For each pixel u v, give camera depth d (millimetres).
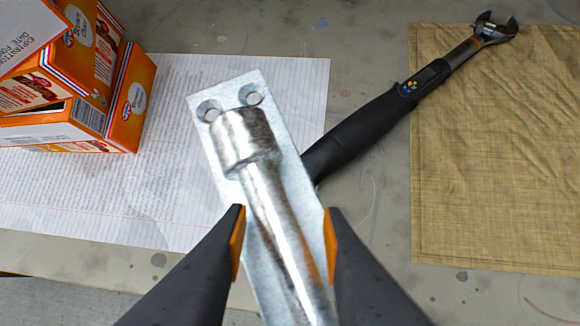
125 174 450
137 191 440
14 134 381
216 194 426
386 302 62
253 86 135
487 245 369
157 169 447
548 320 339
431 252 373
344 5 508
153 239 415
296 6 517
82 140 402
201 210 421
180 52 512
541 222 371
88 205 441
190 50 511
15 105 346
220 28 519
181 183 437
